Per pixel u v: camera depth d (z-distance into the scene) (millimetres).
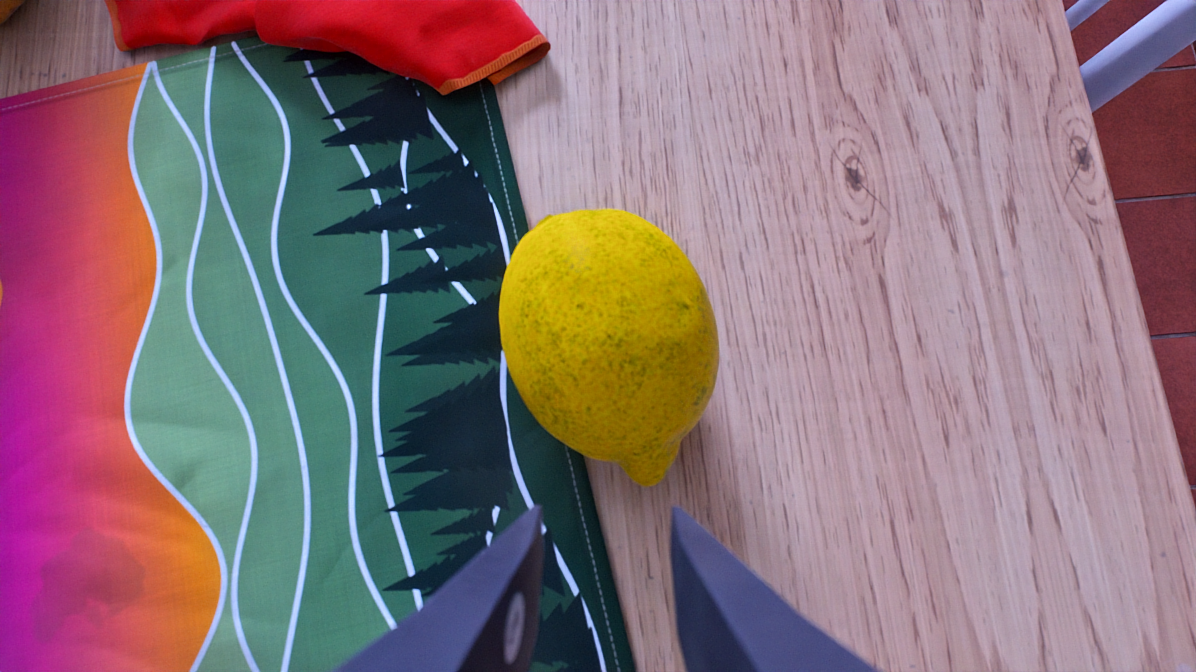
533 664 247
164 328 282
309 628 253
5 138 306
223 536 262
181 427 272
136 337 282
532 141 295
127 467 270
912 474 257
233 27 303
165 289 286
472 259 282
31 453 273
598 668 245
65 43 318
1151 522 249
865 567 251
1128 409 258
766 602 87
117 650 255
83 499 268
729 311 274
